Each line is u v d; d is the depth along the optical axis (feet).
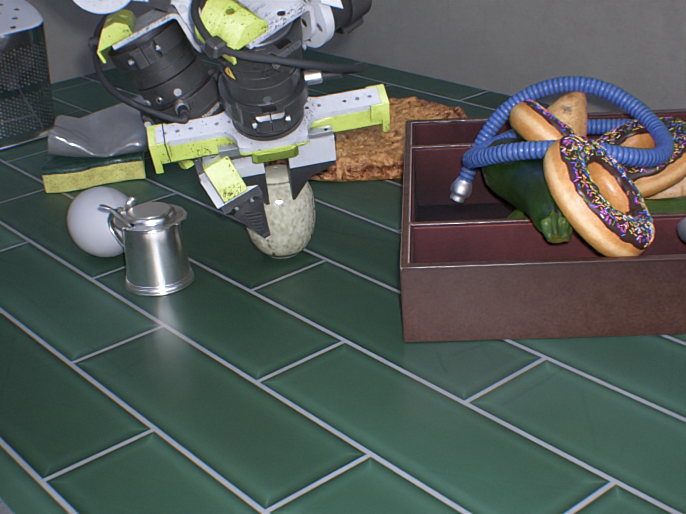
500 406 2.367
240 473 2.205
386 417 2.358
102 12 2.718
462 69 4.896
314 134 2.731
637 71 4.179
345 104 2.735
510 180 2.834
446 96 4.557
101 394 2.527
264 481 2.175
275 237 3.078
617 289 2.555
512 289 2.573
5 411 2.486
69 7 5.740
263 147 2.676
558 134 2.821
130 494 2.165
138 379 2.579
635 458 2.159
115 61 2.824
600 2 4.207
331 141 2.757
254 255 3.195
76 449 2.324
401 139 3.859
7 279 3.158
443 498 2.086
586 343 2.591
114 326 2.839
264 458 2.248
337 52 5.535
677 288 2.544
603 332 2.605
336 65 2.476
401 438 2.281
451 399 2.406
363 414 2.375
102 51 2.827
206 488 2.166
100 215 3.123
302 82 2.618
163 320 2.852
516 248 2.803
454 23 4.842
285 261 3.141
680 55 4.010
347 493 2.121
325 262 3.116
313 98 2.753
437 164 3.370
